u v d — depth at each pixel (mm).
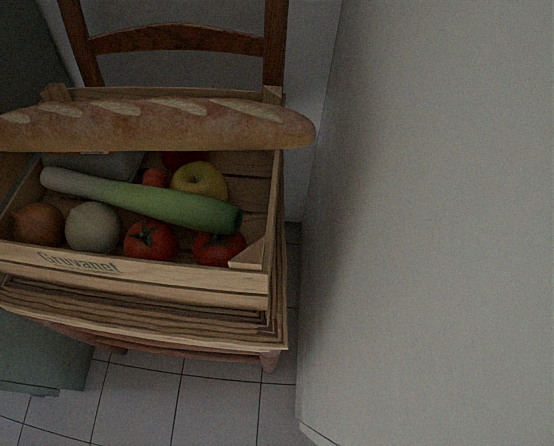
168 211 314
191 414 619
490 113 89
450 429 90
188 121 292
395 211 173
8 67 366
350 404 218
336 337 298
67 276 294
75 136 288
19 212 298
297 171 765
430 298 121
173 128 293
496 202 85
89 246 316
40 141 287
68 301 323
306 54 505
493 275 83
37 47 417
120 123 287
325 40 481
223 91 397
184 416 615
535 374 60
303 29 466
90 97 400
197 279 264
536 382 59
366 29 263
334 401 272
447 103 118
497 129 85
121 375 649
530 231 70
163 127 291
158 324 324
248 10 441
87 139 291
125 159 373
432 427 102
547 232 64
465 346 92
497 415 70
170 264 243
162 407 620
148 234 323
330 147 452
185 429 598
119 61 512
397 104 178
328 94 518
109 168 367
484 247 89
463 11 102
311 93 573
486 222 89
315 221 574
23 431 527
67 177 335
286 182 803
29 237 302
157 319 326
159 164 450
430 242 127
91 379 631
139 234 321
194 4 431
